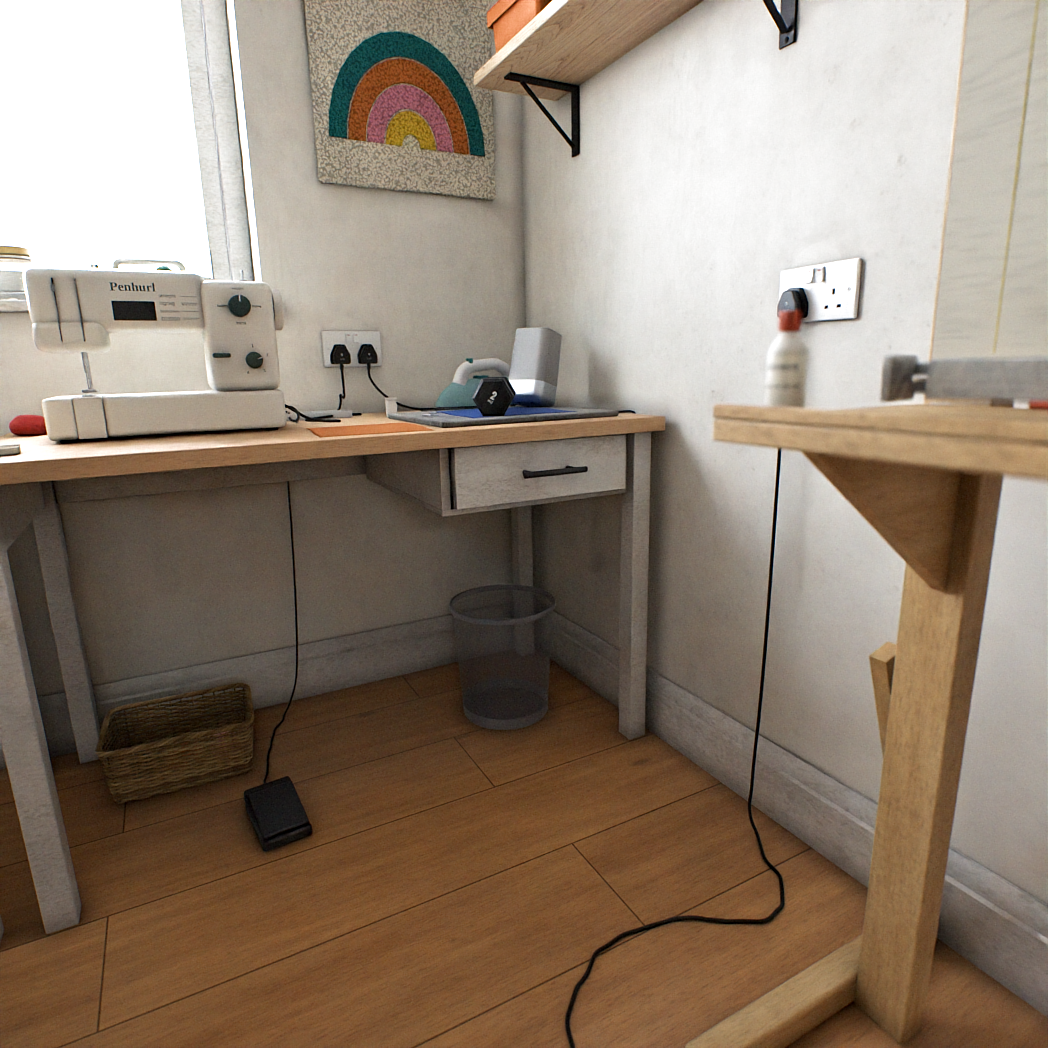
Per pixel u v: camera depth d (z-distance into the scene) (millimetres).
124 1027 886
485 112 1712
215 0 1507
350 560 1789
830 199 1017
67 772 1467
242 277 1228
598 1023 880
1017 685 870
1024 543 842
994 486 686
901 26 891
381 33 1559
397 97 1603
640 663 1515
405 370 1760
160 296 1154
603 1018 886
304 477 1628
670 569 1470
